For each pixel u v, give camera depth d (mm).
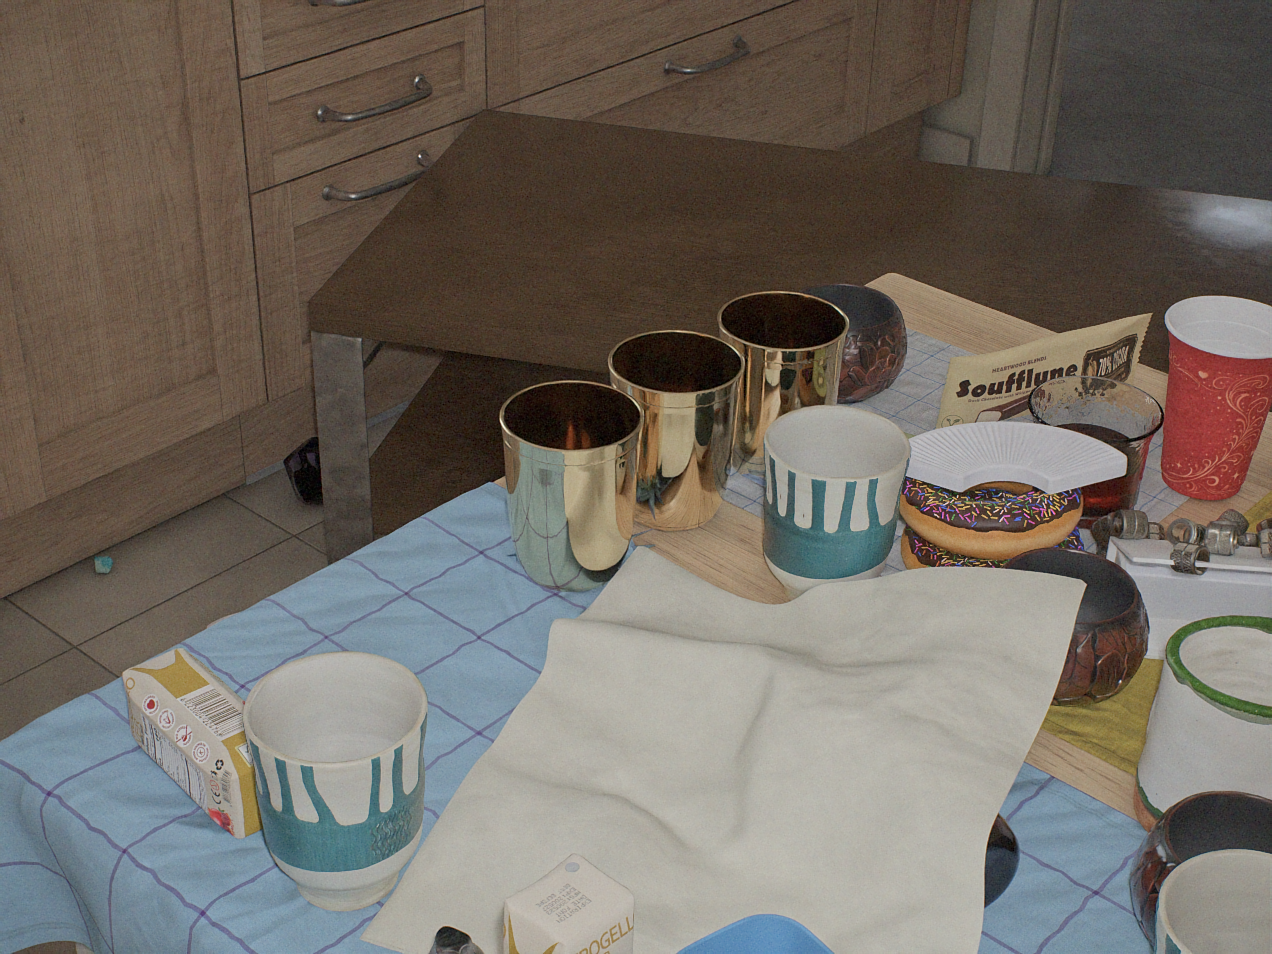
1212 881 786
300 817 836
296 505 2557
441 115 2526
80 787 944
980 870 844
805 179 2403
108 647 2284
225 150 2278
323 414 2156
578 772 963
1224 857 782
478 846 906
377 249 2199
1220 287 2168
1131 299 2137
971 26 3440
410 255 2187
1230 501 1201
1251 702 869
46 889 991
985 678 945
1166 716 905
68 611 2343
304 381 2517
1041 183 2410
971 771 887
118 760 964
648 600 1077
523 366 2559
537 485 1052
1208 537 1061
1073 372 1267
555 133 2512
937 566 1081
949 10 3372
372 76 2420
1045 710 937
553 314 2071
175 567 2428
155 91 2182
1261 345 1191
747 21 2947
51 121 2094
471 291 2114
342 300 2087
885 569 1125
